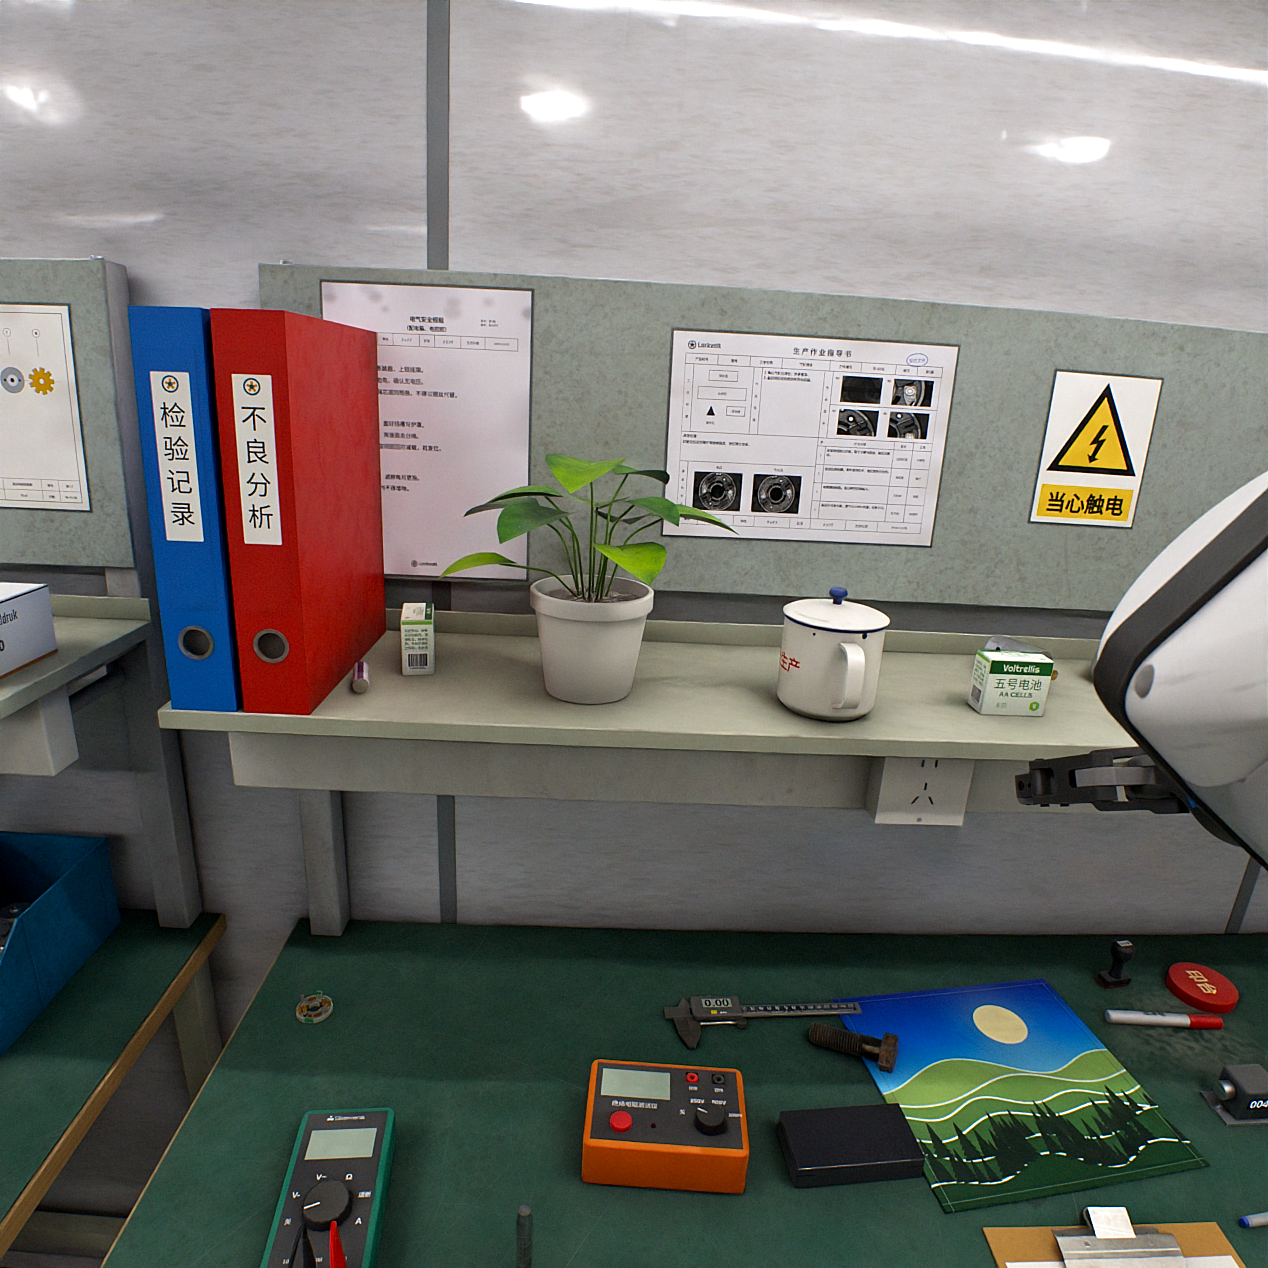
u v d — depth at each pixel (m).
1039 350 0.820
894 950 1.048
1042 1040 0.896
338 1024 0.875
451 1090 0.801
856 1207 0.698
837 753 0.680
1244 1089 0.782
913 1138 0.742
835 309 0.804
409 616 0.757
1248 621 0.167
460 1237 0.655
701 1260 0.647
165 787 0.948
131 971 0.928
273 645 0.664
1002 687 0.733
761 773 0.769
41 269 0.770
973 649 0.918
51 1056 0.798
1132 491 0.865
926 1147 0.757
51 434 0.817
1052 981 0.999
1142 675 0.194
